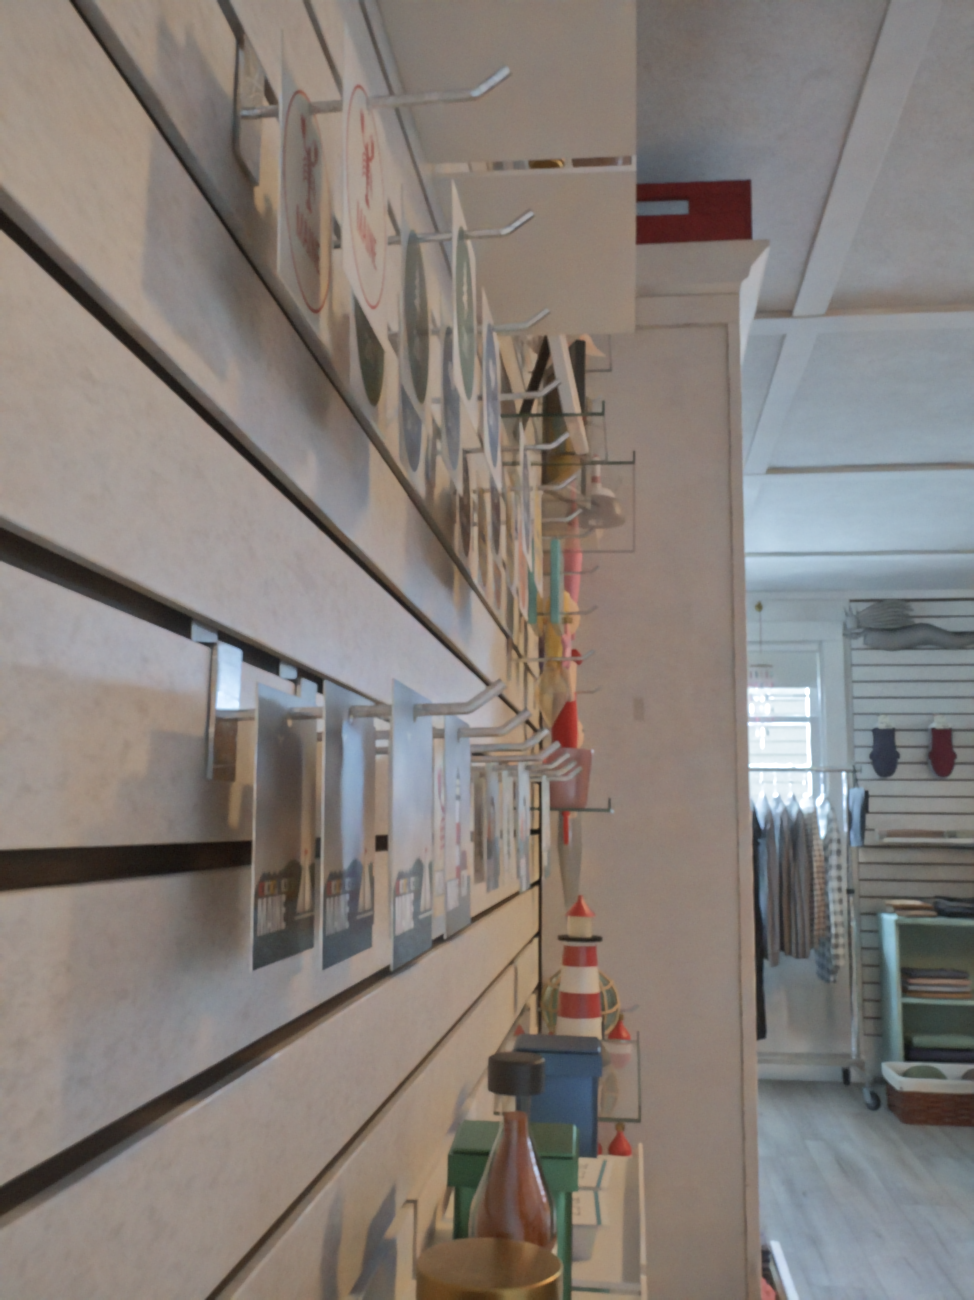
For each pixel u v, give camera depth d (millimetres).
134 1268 354
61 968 311
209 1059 418
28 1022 294
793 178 2122
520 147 864
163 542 381
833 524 4550
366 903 442
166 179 386
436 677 910
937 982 5161
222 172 439
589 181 908
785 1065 5538
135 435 360
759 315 2675
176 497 392
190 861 449
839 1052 5532
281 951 411
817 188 2155
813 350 2889
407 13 723
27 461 295
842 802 5675
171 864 431
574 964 1493
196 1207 405
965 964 5492
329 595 590
